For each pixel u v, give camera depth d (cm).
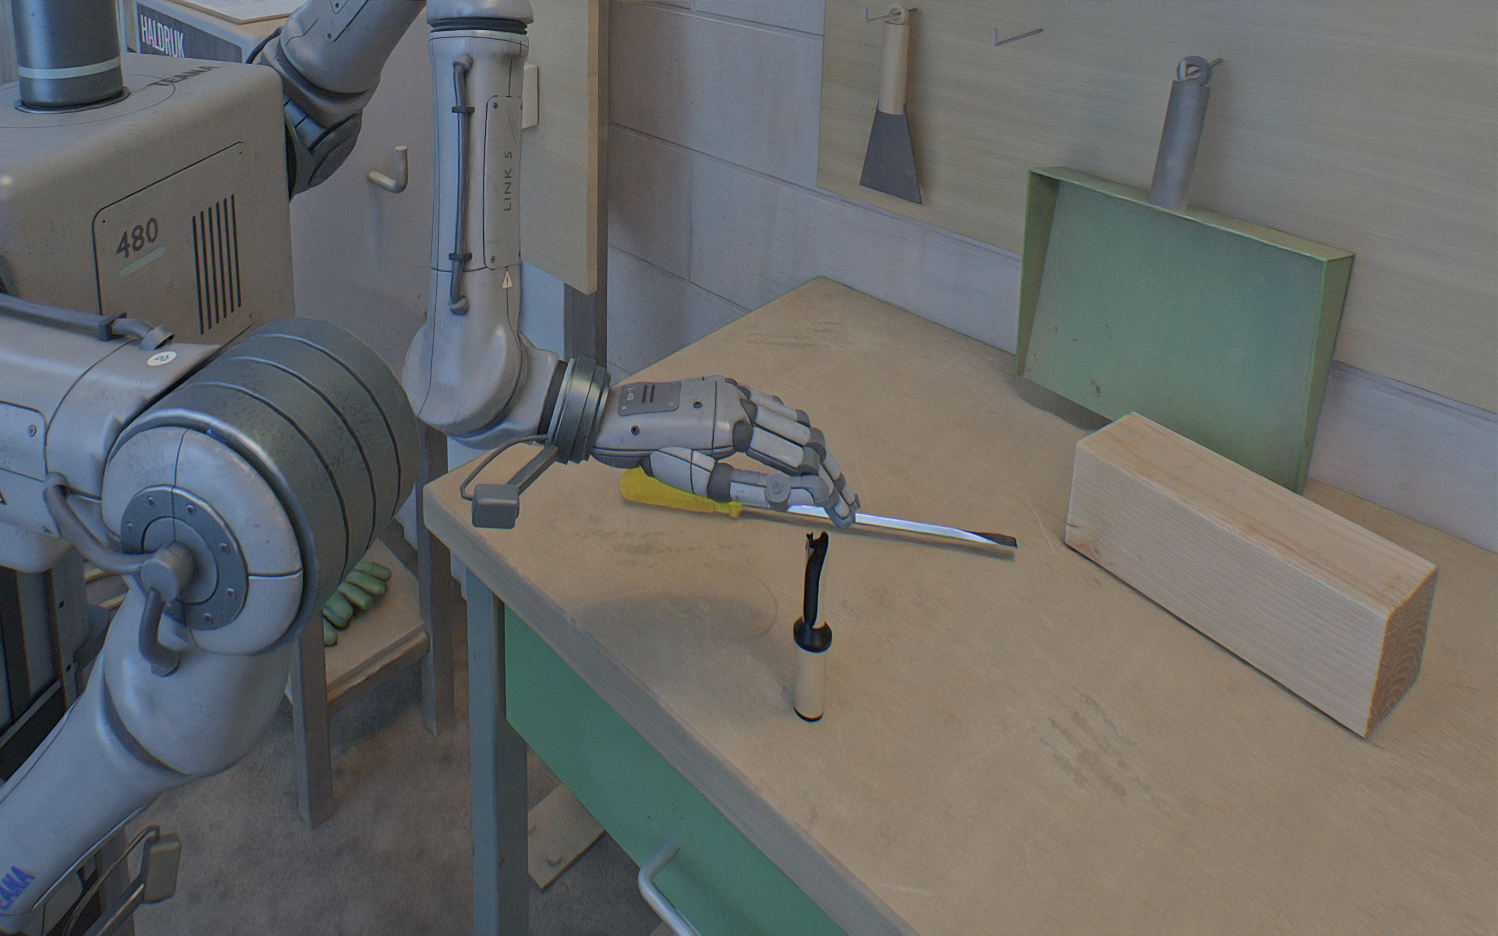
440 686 159.8
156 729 37.0
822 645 62.4
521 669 82.5
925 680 66.8
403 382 64.1
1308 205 83.9
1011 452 90.7
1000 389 100.6
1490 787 59.6
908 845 56.1
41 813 41.1
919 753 61.6
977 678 66.9
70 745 39.7
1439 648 69.6
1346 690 63.0
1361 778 60.1
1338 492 85.6
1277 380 80.6
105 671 38.3
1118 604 73.3
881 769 60.5
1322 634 63.9
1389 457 83.6
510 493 57.1
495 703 87.5
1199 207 90.2
